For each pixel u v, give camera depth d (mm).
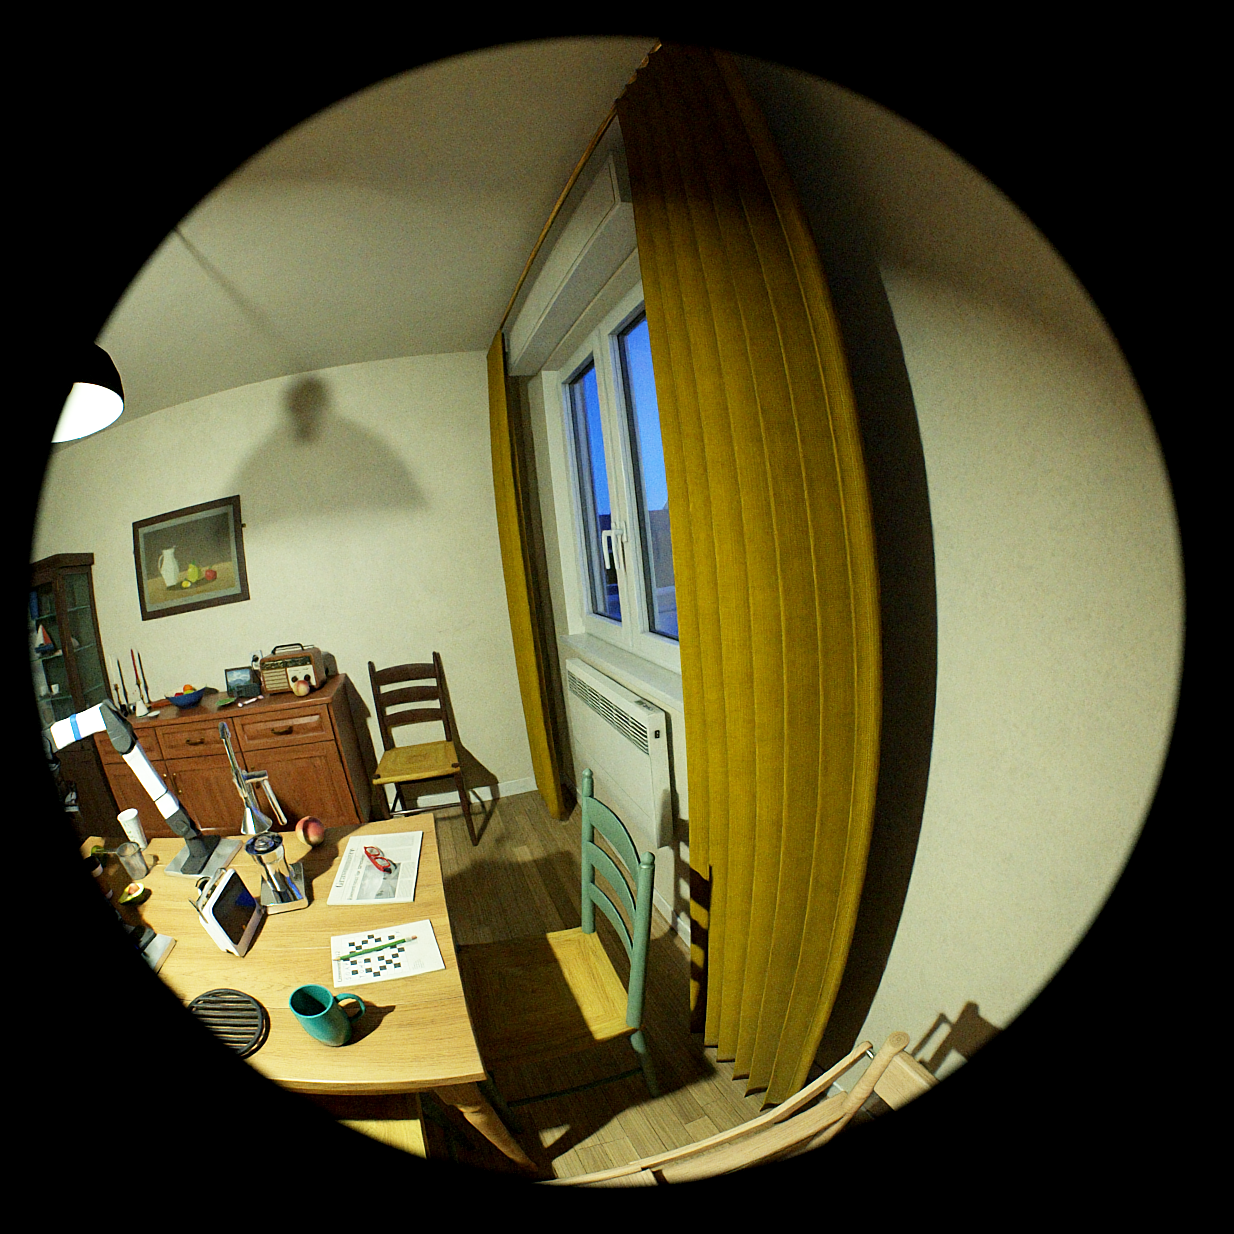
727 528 714
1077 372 309
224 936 582
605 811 990
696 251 646
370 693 2504
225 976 533
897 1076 278
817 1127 311
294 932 714
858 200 497
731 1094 836
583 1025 804
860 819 523
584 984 933
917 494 585
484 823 2515
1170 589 251
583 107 764
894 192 433
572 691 2140
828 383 463
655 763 1408
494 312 2039
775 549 646
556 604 2471
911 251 460
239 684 2108
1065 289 278
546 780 2362
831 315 452
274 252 1066
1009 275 341
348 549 2393
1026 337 357
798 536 589
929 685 608
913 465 580
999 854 476
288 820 1960
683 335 723
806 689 615
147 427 1834
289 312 1508
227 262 992
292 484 2242
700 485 762
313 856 1001
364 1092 445
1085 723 367
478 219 1254
